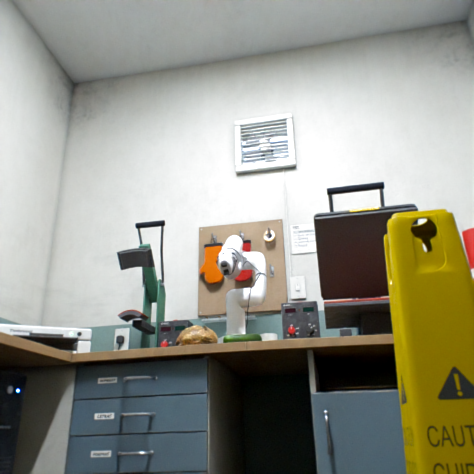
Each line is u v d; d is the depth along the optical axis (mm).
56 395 1668
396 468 1393
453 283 741
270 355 1662
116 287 2518
